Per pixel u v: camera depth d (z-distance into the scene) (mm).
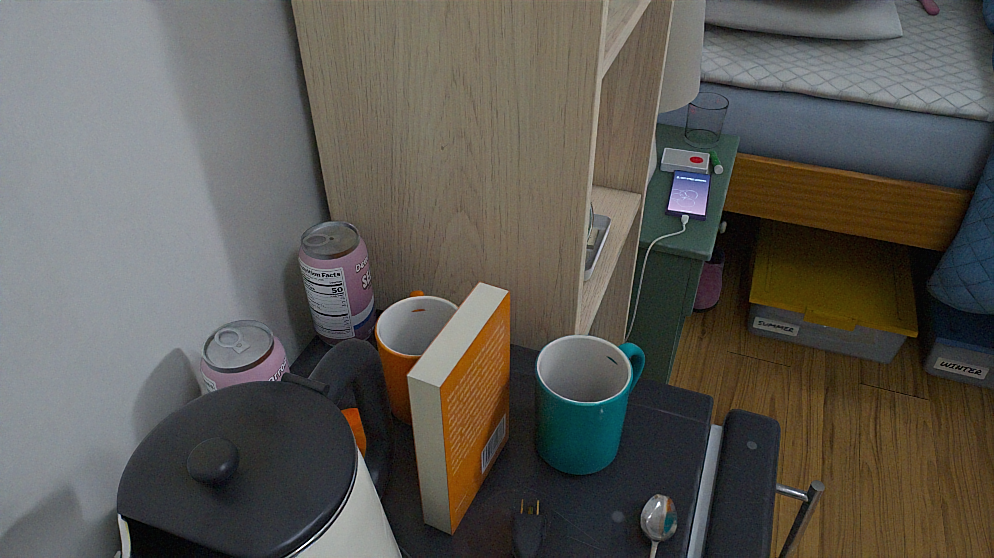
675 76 1139
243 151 638
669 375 1664
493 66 596
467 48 595
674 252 1253
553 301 729
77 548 558
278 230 715
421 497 569
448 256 743
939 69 1581
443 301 661
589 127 599
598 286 901
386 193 722
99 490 566
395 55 623
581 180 632
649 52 935
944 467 1633
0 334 456
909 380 1835
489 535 584
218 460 349
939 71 1573
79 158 482
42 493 515
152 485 363
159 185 554
